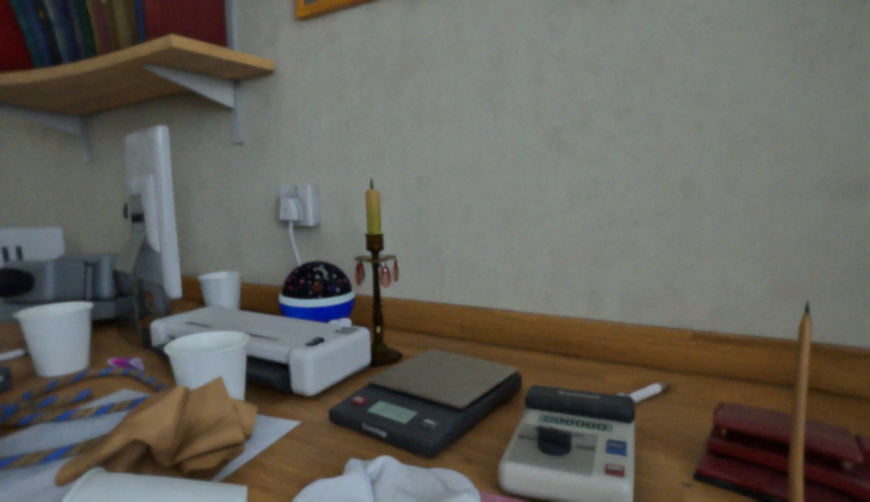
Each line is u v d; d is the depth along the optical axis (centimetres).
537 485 39.6
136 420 42.9
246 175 110.7
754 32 60.5
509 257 81.2
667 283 69.6
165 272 84.5
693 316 68.5
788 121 60.0
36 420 56.2
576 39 71.5
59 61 104.3
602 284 74.2
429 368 63.1
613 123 70.5
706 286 67.2
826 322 60.7
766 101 60.8
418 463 46.9
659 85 66.9
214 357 51.4
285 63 100.5
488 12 77.7
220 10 98.0
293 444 51.0
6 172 172.3
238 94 107.7
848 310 59.5
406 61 86.2
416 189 88.6
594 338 73.9
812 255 60.5
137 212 87.2
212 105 113.6
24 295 87.7
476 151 81.7
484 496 41.2
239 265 115.9
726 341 65.0
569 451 41.8
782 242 61.9
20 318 69.9
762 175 62.1
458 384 57.6
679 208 67.6
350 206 96.8
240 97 108.2
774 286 63.0
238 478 44.7
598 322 73.4
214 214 118.1
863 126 56.9
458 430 50.8
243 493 32.4
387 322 93.4
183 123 119.9
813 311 61.2
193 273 125.4
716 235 65.8
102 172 142.6
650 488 41.7
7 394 66.3
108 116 137.2
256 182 109.3
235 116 108.3
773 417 42.0
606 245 73.2
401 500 38.9
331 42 93.9
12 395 65.8
